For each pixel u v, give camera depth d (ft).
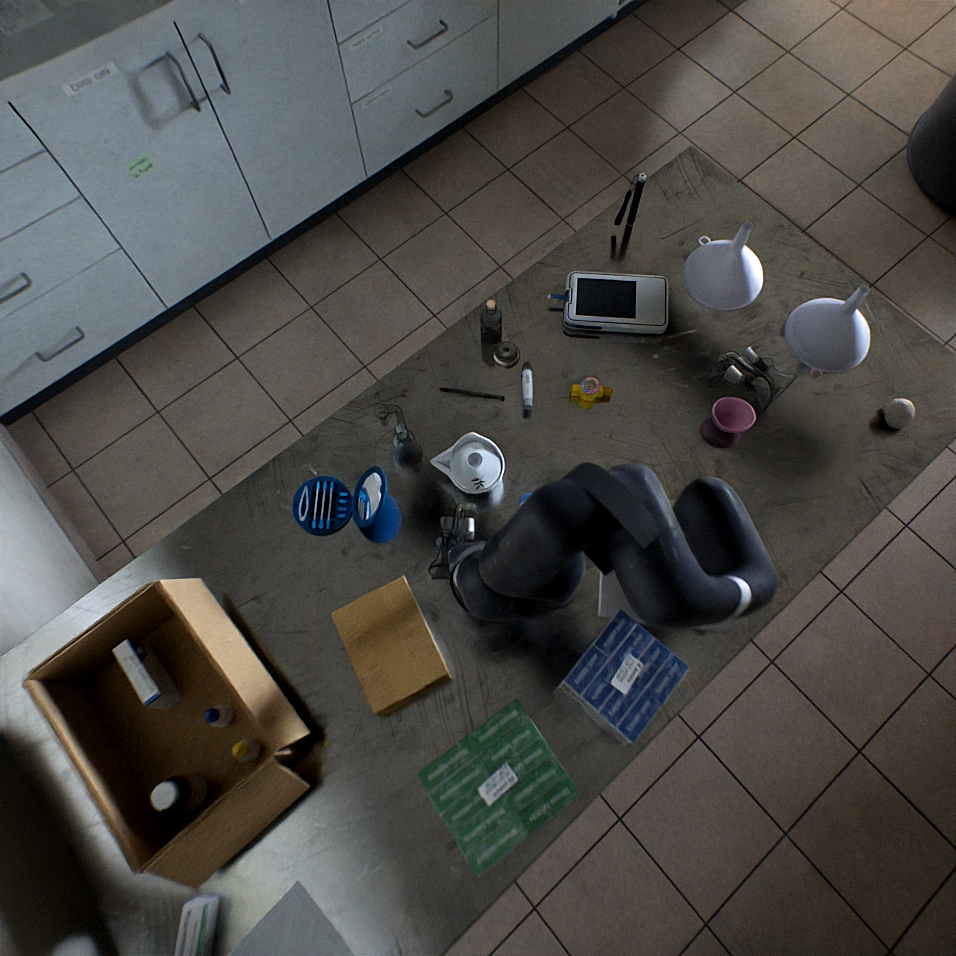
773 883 5.813
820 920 5.729
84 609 3.650
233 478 7.074
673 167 4.658
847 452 3.938
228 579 3.700
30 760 3.402
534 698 3.481
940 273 7.893
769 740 6.192
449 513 3.821
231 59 5.858
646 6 9.396
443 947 3.122
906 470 3.899
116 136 5.678
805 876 5.831
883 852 5.895
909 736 6.204
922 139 8.223
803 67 8.990
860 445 3.953
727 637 3.584
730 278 4.159
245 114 6.299
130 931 3.158
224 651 3.229
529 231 8.136
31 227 5.753
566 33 8.442
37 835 3.300
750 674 6.385
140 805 3.197
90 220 6.034
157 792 3.029
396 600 3.423
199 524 3.807
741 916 5.733
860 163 8.448
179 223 6.650
